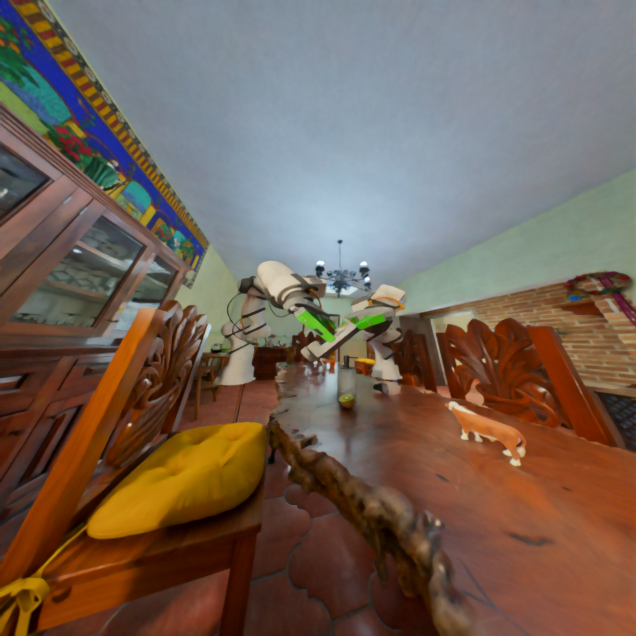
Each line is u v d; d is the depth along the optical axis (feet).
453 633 0.360
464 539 0.520
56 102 2.509
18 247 1.890
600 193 4.562
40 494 1.015
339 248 7.339
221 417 5.246
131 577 1.014
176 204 5.267
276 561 1.836
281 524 2.211
